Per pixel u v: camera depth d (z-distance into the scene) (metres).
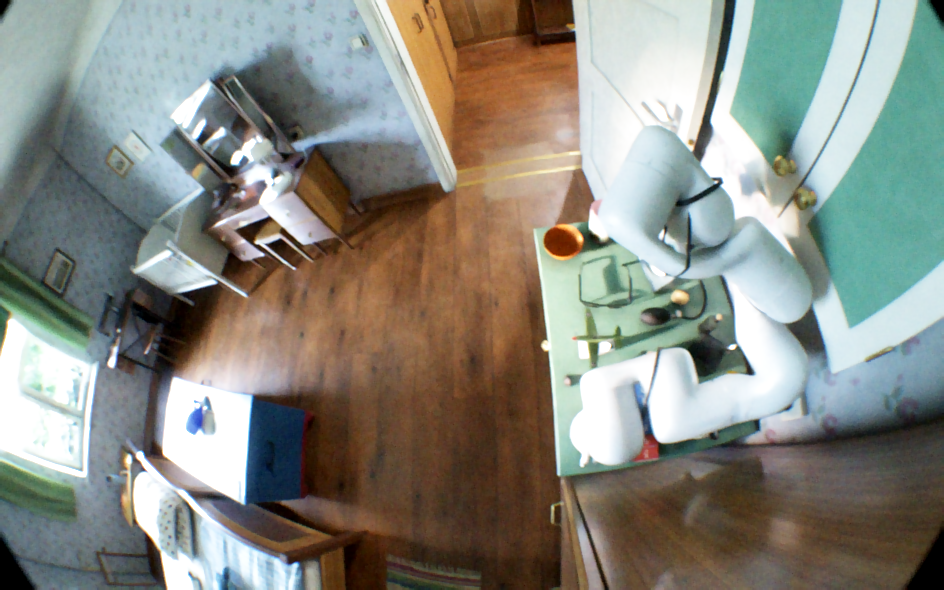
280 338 2.019
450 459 1.378
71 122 0.797
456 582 1.030
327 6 1.002
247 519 0.961
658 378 0.402
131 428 1.704
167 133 1.390
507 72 2.995
